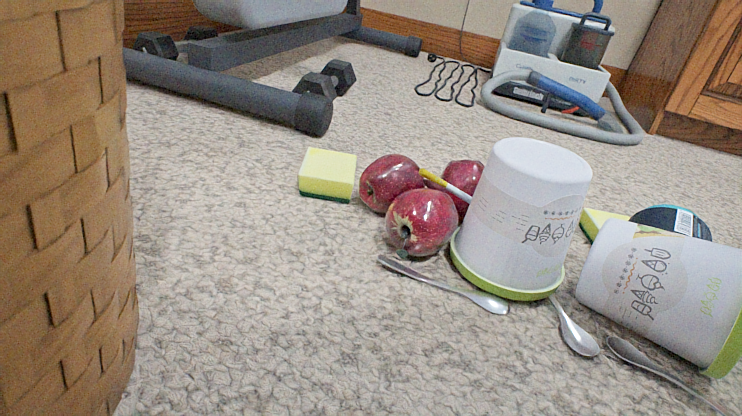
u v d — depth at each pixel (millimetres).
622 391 367
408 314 400
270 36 896
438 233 440
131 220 280
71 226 185
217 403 291
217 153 605
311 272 425
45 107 154
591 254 416
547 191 385
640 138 1040
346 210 538
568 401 348
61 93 161
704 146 1178
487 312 423
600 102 1431
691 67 1063
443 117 951
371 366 342
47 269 175
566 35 1227
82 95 173
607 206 700
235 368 317
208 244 432
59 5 149
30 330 176
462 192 501
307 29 1066
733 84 1058
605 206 698
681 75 1081
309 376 323
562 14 1217
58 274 182
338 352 347
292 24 1051
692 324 364
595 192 742
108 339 243
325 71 911
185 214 468
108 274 230
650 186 821
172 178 526
